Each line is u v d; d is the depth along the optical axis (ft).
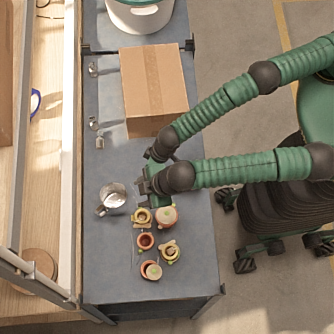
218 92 3.893
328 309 7.541
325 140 4.310
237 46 9.772
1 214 2.731
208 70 9.493
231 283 7.675
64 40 5.609
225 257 7.856
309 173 3.160
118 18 5.706
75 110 5.379
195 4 10.233
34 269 2.828
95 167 5.120
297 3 10.313
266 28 9.994
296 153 3.138
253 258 7.589
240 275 7.734
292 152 3.126
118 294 4.547
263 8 10.230
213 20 10.054
